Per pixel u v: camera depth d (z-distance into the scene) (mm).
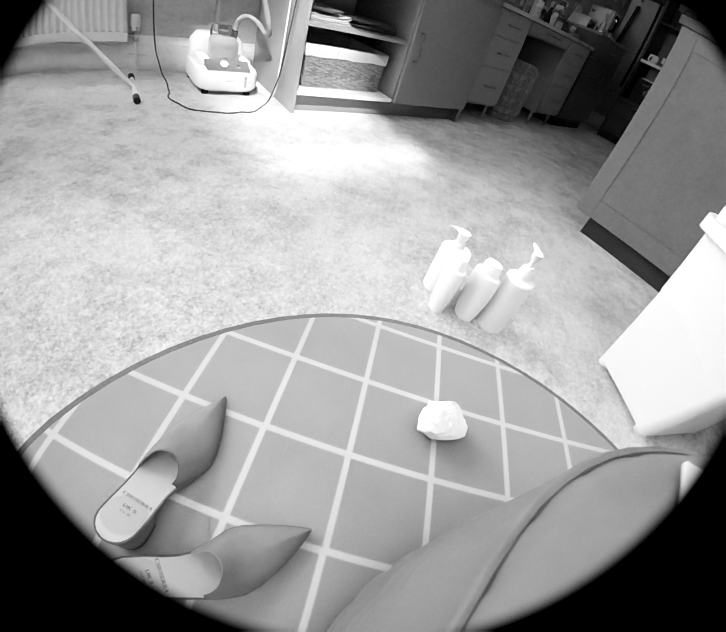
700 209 1058
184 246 797
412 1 1653
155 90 1471
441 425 553
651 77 3471
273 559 381
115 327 595
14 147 904
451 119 2306
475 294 795
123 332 592
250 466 484
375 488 504
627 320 1037
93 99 1265
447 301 805
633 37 3541
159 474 418
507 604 136
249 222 928
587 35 2794
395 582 258
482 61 2047
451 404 585
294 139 1417
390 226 1095
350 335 720
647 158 1172
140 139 1115
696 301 622
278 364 627
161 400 519
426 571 223
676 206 1120
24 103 1118
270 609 351
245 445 505
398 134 1801
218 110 1457
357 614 261
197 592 322
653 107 1119
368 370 666
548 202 1624
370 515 473
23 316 548
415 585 220
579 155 2614
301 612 357
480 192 1492
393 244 1023
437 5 1643
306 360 648
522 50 2854
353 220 1067
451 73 1982
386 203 1203
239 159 1175
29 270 622
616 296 1131
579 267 1215
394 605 211
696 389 582
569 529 166
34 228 705
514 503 225
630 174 1230
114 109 1239
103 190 870
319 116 1705
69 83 1334
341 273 867
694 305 625
